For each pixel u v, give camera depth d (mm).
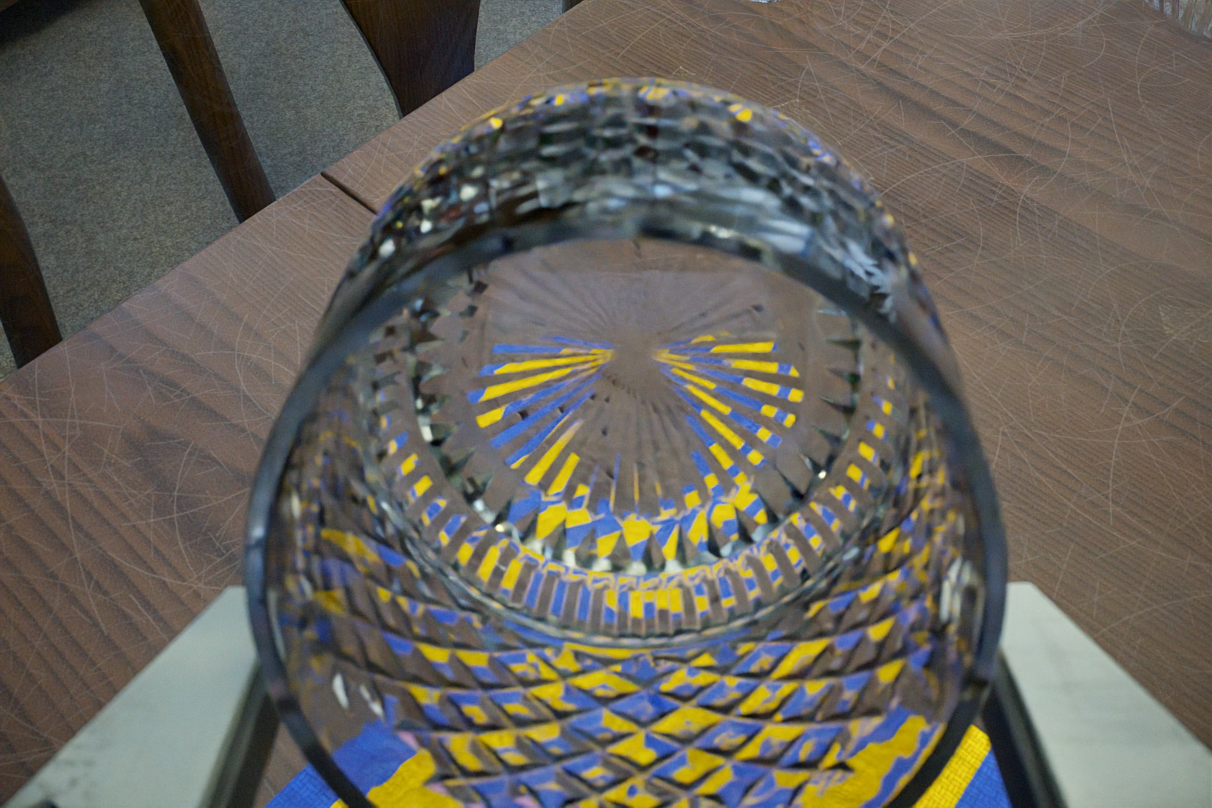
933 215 653
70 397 547
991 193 667
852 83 732
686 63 740
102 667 458
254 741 128
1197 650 479
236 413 545
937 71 744
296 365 565
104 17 1983
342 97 1857
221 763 123
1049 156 691
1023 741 124
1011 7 796
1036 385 572
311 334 579
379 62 930
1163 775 117
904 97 724
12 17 1975
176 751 122
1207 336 598
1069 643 135
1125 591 497
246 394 553
